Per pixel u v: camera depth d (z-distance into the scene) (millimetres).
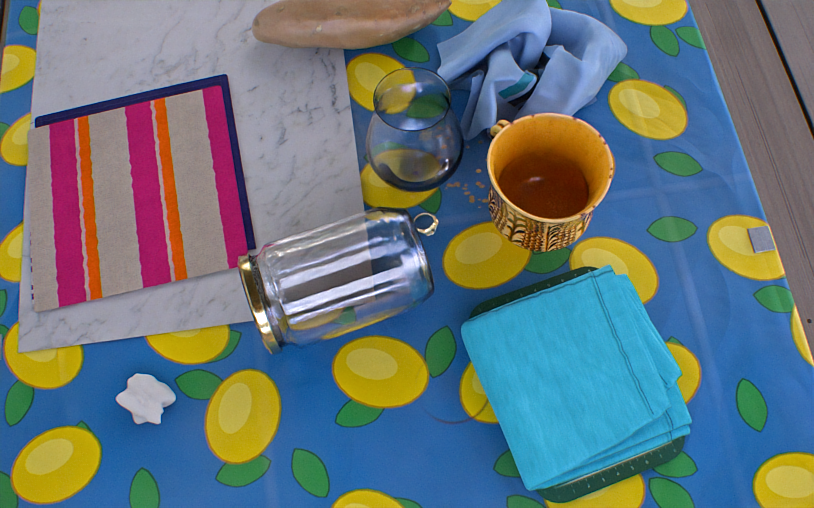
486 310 711
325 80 811
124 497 657
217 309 718
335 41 791
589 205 654
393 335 708
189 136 785
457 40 816
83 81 818
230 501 655
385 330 710
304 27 783
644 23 835
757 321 707
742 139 1635
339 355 702
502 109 759
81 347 708
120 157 777
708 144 777
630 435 651
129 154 779
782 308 711
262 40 814
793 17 1757
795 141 1632
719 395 682
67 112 801
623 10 842
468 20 840
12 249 747
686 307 713
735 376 688
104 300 723
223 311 717
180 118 793
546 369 672
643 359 673
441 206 756
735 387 684
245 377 696
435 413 681
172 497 657
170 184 765
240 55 826
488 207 721
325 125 790
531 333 684
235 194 759
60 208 757
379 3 792
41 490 659
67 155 780
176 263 733
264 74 816
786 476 653
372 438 673
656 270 727
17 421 682
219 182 764
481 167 771
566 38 786
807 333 1471
